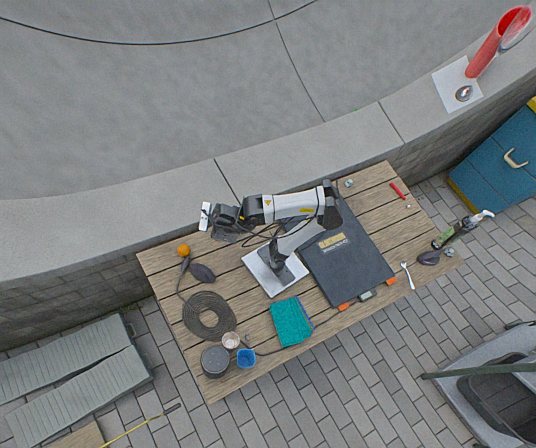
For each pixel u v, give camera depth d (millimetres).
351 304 1221
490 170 2119
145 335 1592
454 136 1925
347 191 1420
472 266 2130
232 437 1505
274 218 852
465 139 2070
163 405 1498
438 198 2285
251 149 1406
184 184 1279
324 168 1448
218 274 1168
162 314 1651
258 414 1562
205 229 934
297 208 833
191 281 1139
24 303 1206
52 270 1073
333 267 1248
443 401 1769
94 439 1380
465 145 2163
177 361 1577
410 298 1963
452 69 1745
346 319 1203
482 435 1636
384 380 1748
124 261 1258
